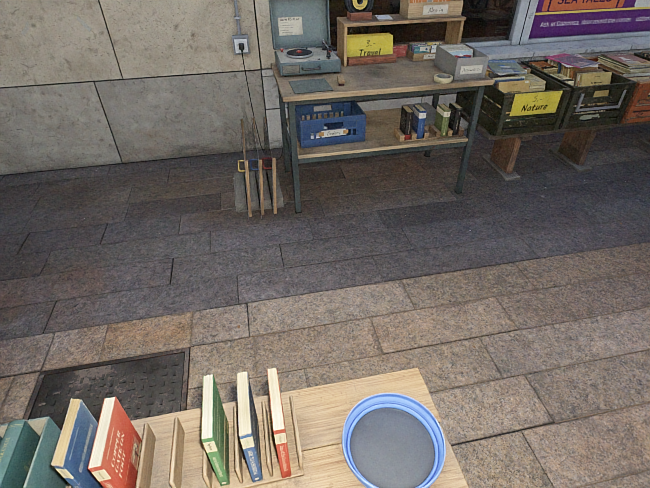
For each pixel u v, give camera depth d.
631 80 2.605
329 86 2.290
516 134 2.688
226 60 2.942
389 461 0.731
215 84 3.025
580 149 3.051
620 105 2.660
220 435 0.675
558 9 3.439
